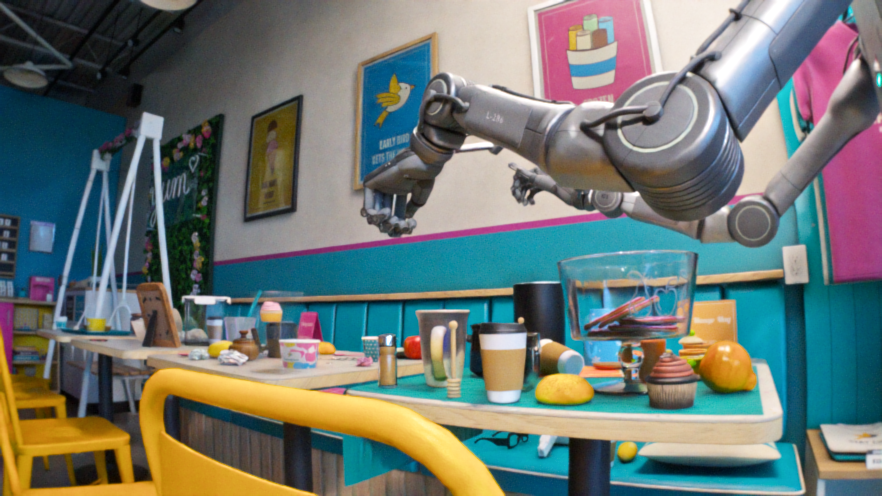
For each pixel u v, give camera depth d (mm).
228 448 2086
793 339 1345
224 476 322
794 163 826
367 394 738
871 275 974
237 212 3167
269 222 2936
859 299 1217
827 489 1186
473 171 2127
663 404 536
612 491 1112
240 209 3149
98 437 1367
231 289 3110
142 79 4700
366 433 253
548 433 567
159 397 380
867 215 993
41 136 4032
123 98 5009
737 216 899
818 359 1269
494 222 2038
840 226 1035
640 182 386
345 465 770
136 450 2616
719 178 369
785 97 1403
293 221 2798
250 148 3130
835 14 348
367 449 815
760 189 1457
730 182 380
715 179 368
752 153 1482
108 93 5440
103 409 2128
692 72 375
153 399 383
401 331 2142
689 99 356
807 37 350
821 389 1250
